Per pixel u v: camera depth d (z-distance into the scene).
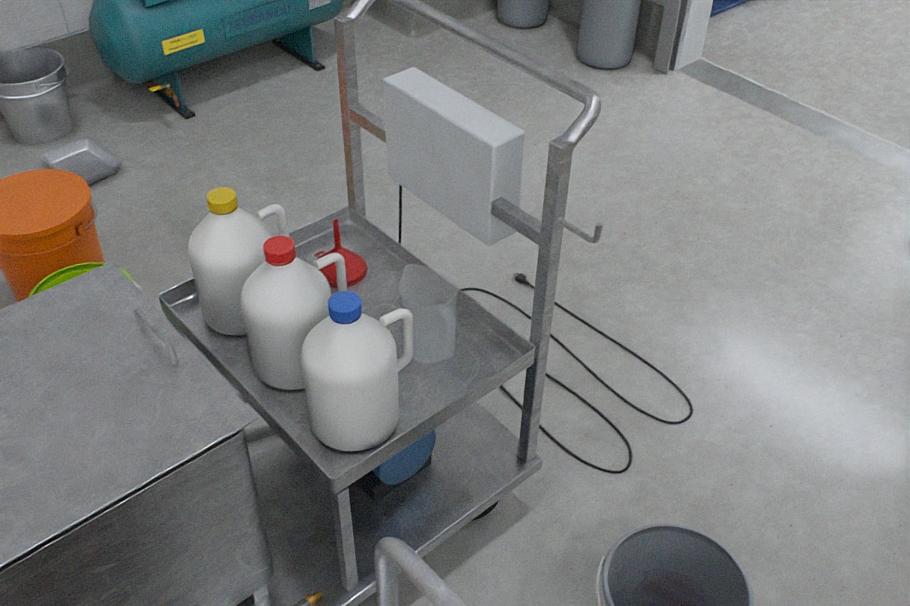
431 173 1.814
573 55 3.954
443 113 1.699
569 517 2.164
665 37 3.752
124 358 1.514
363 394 1.545
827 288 2.813
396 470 1.904
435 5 4.072
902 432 2.382
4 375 1.480
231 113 3.534
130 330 1.564
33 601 1.313
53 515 1.281
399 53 3.938
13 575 1.259
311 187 3.169
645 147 3.405
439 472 2.022
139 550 1.414
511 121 3.528
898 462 2.307
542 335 1.775
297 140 3.396
